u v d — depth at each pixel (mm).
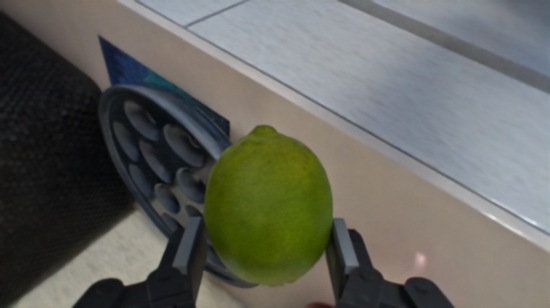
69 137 490
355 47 352
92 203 586
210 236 163
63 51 520
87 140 517
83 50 477
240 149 160
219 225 154
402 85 319
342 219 176
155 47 368
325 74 317
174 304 123
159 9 362
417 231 280
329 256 174
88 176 553
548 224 234
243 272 157
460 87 327
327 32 366
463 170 258
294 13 385
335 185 310
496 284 259
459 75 339
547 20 443
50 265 582
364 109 291
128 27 379
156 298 125
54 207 528
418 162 259
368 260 155
